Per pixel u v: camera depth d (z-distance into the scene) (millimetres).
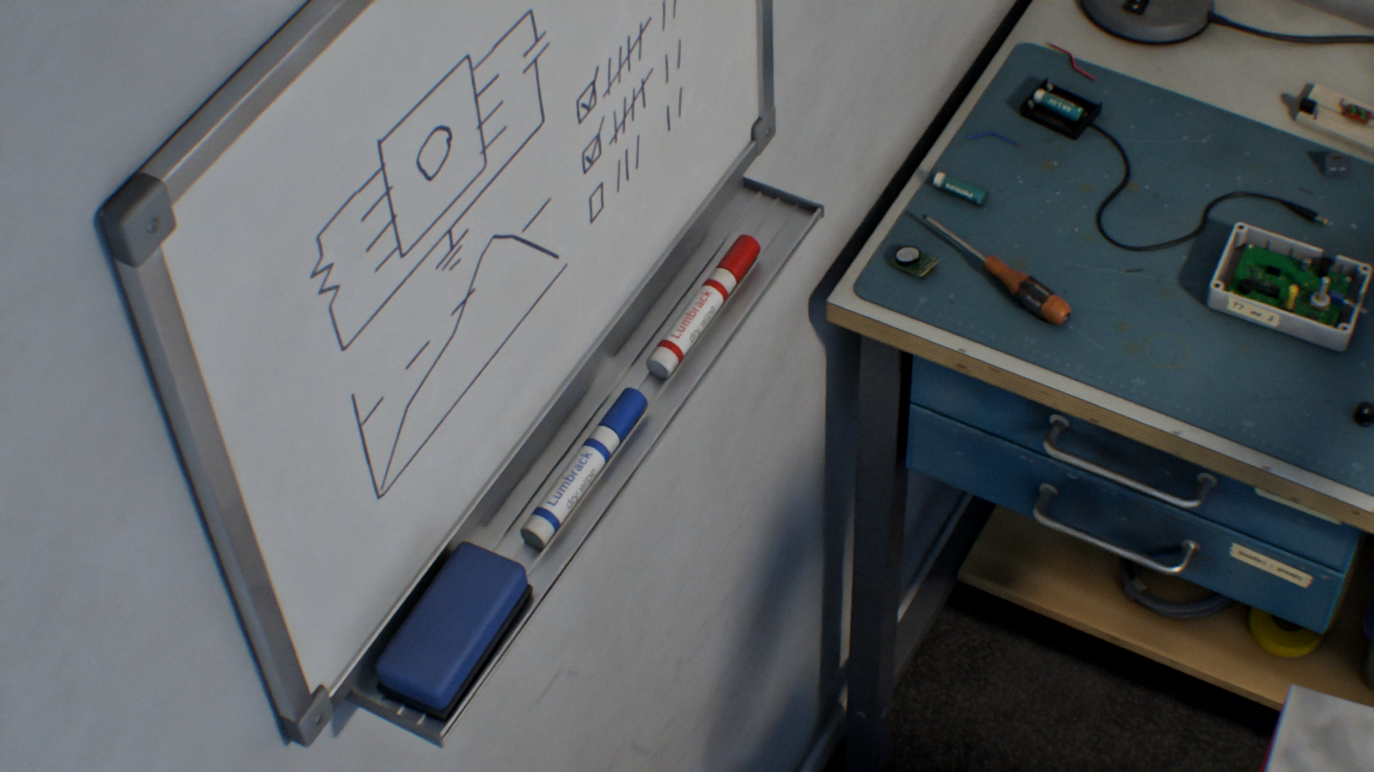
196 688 1109
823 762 2475
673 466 1663
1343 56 1985
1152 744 2491
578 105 1246
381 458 1186
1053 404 1738
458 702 1255
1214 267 1801
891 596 2159
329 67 988
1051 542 2440
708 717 2011
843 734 2515
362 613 1234
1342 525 1697
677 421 1634
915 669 2577
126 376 949
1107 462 1799
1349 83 1959
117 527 986
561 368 1368
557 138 1239
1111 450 1784
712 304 1437
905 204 1864
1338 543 1716
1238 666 2316
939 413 1878
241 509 1056
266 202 982
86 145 859
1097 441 1786
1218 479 1739
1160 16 1993
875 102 1785
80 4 820
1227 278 1784
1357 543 1708
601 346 1404
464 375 1243
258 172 967
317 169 1013
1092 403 1711
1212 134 1911
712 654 1945
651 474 1625
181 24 888
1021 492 1892
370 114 1038
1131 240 1825
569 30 1200
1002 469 1882
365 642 1249
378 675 1241
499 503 1348
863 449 1973
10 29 786
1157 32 1986
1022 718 2524
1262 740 2486
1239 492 1737
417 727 1235
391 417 1179
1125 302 1777
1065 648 2588
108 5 837
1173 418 1695
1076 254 1816
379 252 1099
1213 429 1684
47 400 899
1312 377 1716
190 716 1114
